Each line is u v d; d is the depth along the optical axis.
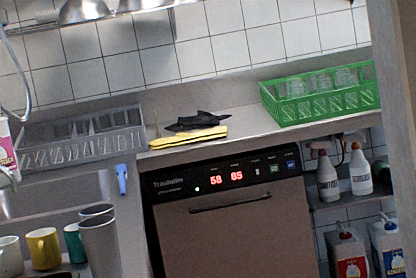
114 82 4.480
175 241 3.995
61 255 2.938
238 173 3.962
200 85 4.501
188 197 3.974
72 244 2.825
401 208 1.314
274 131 3.925
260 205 3.996
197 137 4.019
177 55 4.480
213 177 3.957
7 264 2.815
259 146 3.923
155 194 3.951
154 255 4.652
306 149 4.614
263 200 3.993
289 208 4.008
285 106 4.339
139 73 4.482
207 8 4.451
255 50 4.505
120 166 3.655
